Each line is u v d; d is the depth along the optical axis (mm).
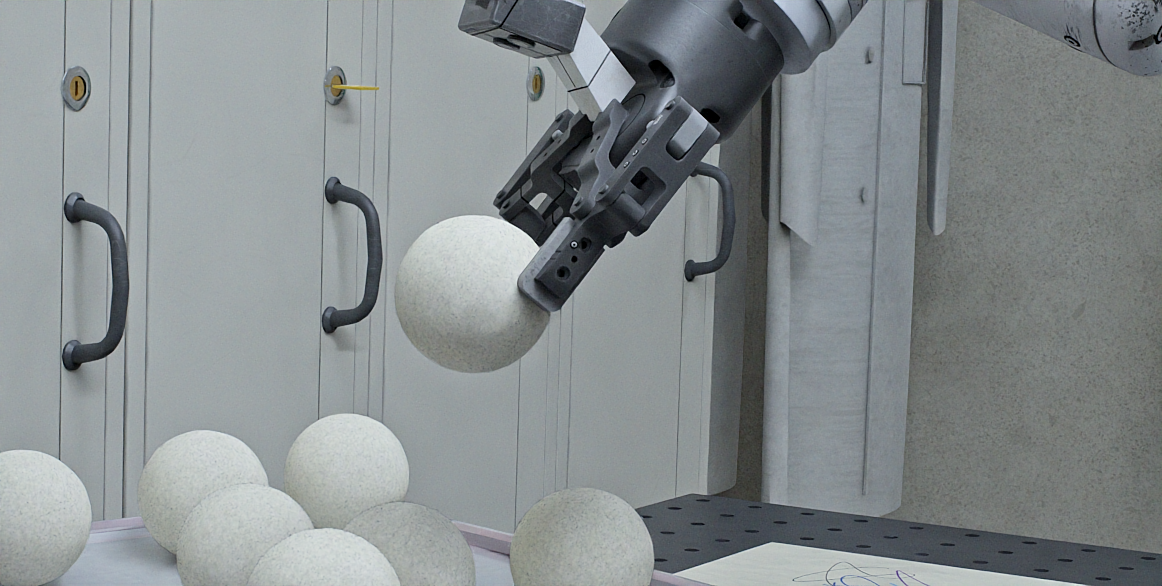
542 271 1189
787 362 3095
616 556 1317
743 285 3452
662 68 1234
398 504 1292
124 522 1533
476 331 1194
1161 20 1192
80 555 1477
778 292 3085
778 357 3093
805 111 3034
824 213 3170
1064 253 3596
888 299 3264
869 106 3190
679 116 1187
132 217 1912
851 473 3233
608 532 1319
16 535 1368
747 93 1243
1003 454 3657
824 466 3218
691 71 1224
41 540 1372
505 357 1210
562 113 1306
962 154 3654
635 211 1182
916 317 3703
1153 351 3547
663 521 2291
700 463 2705
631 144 1217
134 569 1464
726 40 1230
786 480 3111
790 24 1239
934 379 3697
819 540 2229
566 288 1190
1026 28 3598
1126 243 3554
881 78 3202
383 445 1539
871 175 3205
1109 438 3584
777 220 3078
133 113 1904
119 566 1466
